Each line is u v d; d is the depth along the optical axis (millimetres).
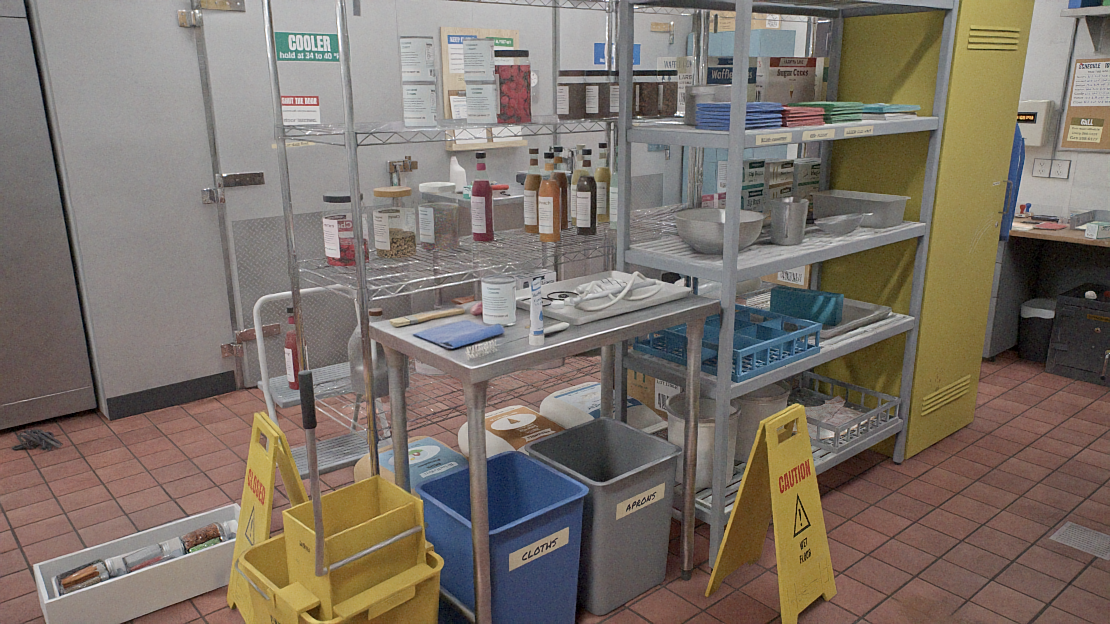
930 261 3150
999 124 3291
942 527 2888
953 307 3365
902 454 3333
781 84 3369
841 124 2587
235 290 4055
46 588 2481
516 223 5163
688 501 2505
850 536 2831
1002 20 3121
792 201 2758
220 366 4125
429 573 1915
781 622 2389
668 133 2439
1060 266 4609
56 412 3813
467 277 5000
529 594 2177
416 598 1927
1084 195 4500
